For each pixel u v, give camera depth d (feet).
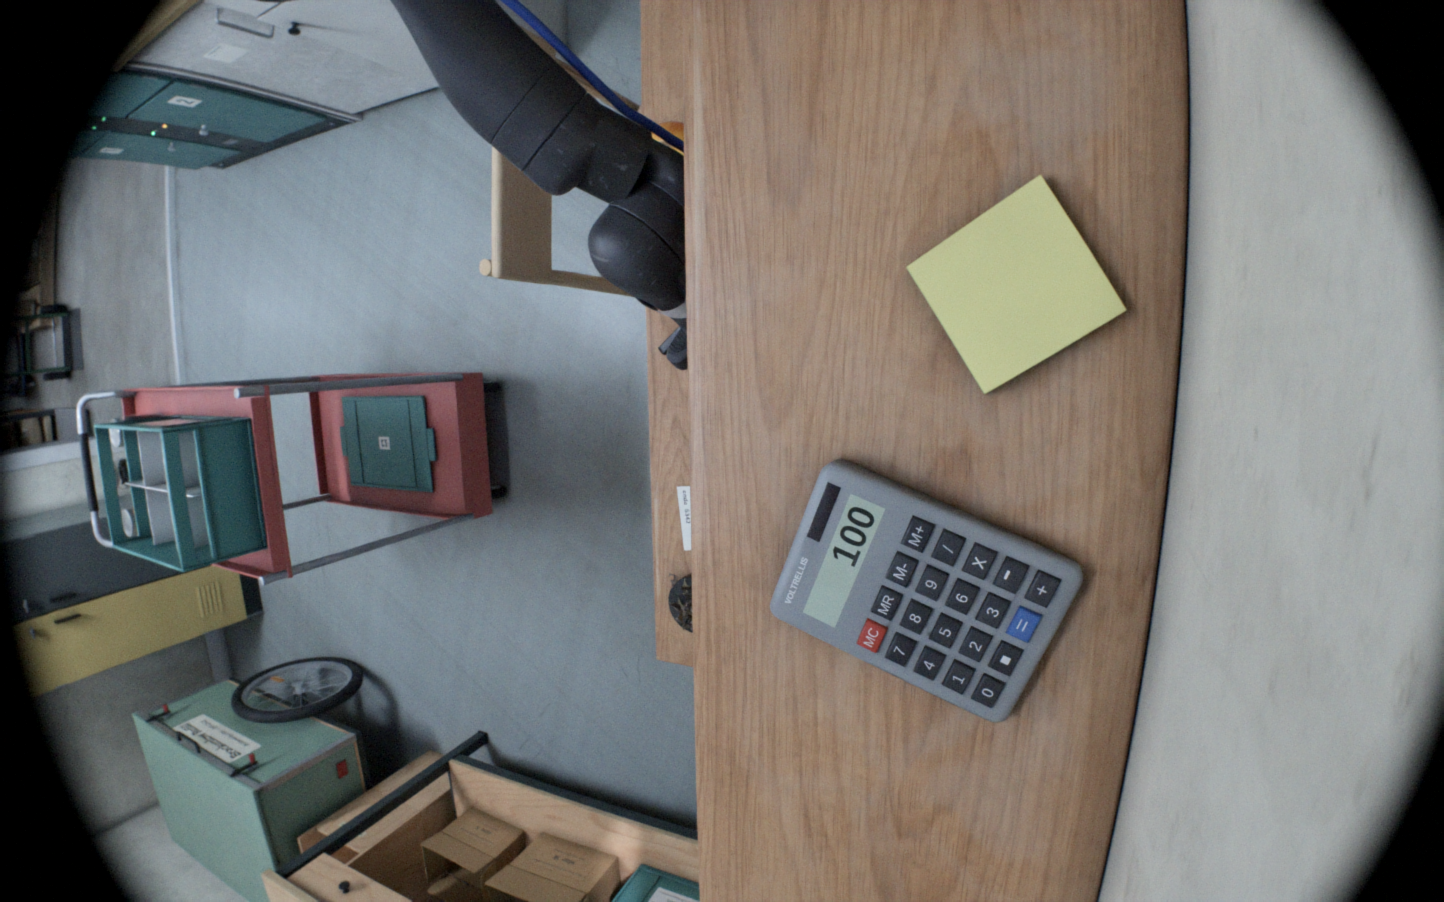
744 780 1.410
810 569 1.196
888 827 1.294
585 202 6.065
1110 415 1.018
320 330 7.833
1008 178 1.016
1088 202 0.977
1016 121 0.995
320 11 4.408
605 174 1.393
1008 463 1.092
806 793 1.355
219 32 4.527
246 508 4.431
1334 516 0.464
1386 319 0.390
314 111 6.570
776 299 1.199
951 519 1.092
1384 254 0.387
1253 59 0.621
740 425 1.270
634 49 5.614
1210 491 0.795
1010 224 0.997
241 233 8.232
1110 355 1.003
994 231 1.008
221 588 8.774
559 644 7.120
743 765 1.404
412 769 7.908
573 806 6.580
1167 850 0.793
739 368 1.251
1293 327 0.558
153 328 9.608
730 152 1.185
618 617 6.740
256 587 9.345
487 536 7.262
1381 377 0.399
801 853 1.386
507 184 3.138
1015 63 0.979
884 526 1.134
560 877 6.166
